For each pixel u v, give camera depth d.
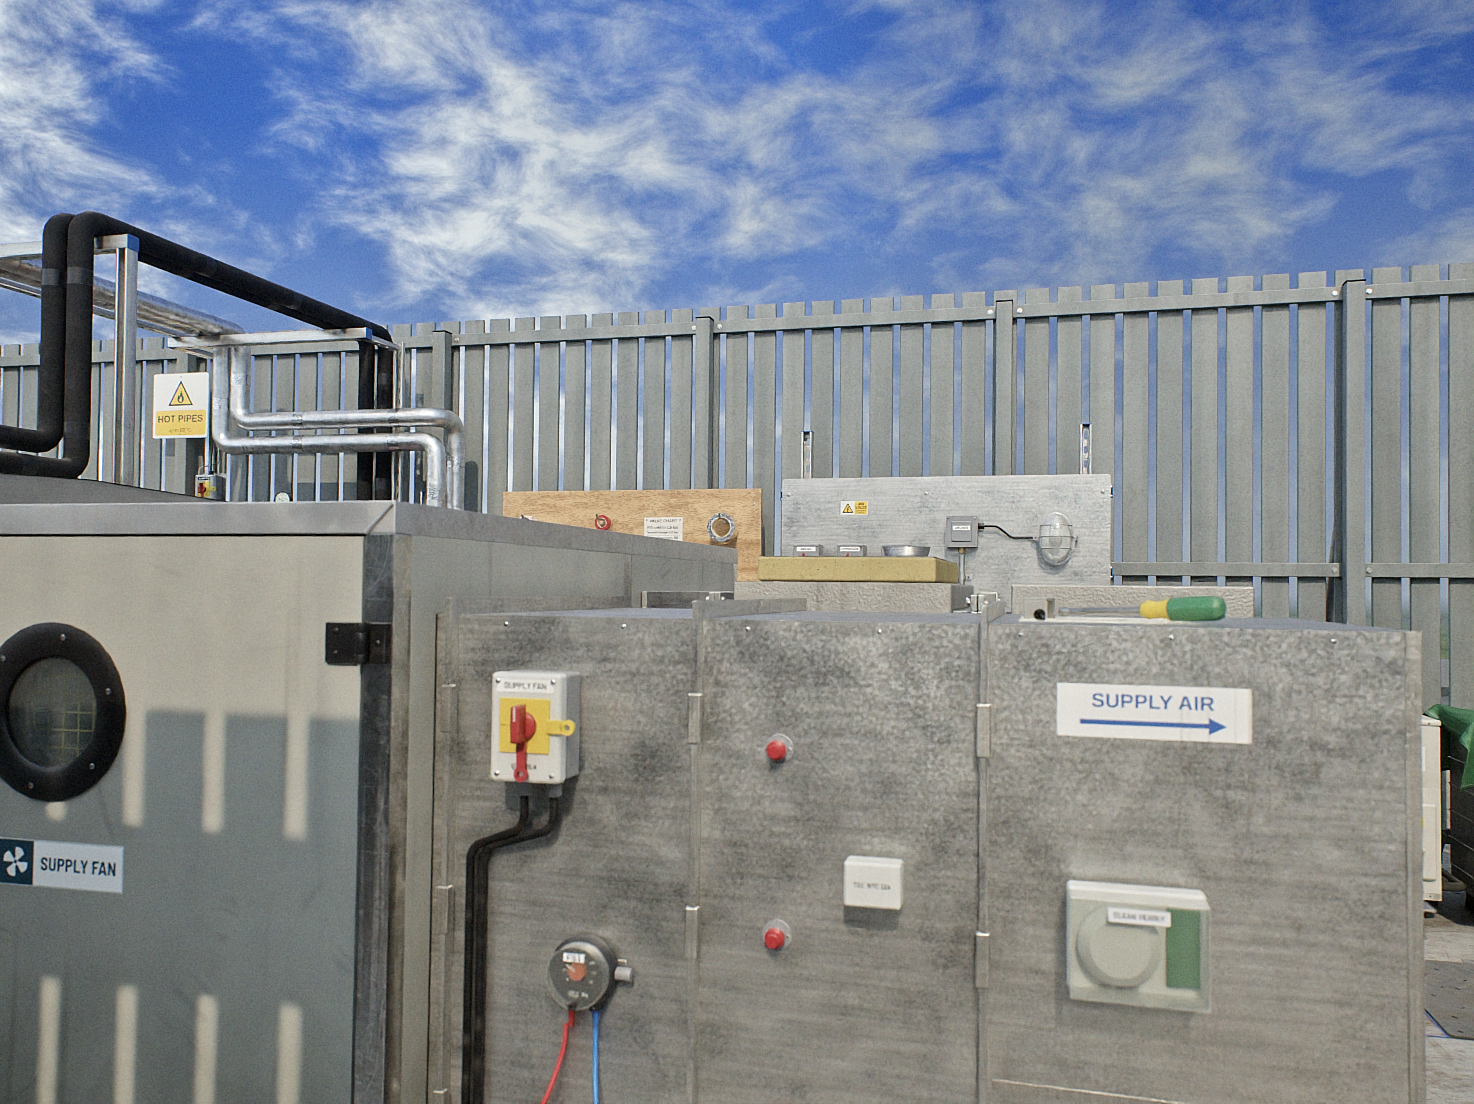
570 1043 1.402
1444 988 2.966
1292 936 1.196
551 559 1.808
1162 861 1.231
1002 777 1.276
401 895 1.390
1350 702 1.187
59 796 1.480
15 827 1.503
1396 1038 1.169
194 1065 1.423
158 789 1.448
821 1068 1.321
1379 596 4.009
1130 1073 1.234
